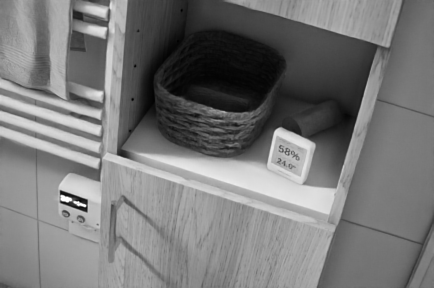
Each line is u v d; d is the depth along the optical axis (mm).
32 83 1526
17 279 2094
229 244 1296
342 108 1458
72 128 1718
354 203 1589
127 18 1142
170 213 1299
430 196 1520
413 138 1460
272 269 1297
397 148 1484
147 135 1334
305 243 1243
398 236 1600
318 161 1339
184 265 1358
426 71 1375
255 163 1313
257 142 1358
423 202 1533
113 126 1260
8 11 1457
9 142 1806
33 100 1709
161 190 1276
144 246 1364
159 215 1310
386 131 1471
